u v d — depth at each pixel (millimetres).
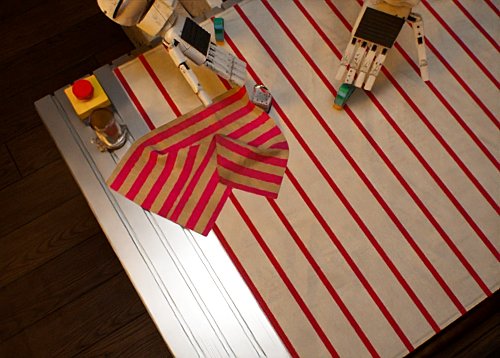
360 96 1043
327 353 885
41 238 1714
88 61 1931
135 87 1050
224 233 953
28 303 1647
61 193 1765
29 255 1696
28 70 1919
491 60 1070
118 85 1053
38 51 1945
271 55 1074
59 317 1633
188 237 964
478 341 1608
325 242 947
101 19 1990
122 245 947
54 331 1619
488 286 921
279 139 1011
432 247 944
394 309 908
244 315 906
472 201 972
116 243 948
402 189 980
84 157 1002
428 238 949
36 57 1937
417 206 969
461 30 1093
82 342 1608
